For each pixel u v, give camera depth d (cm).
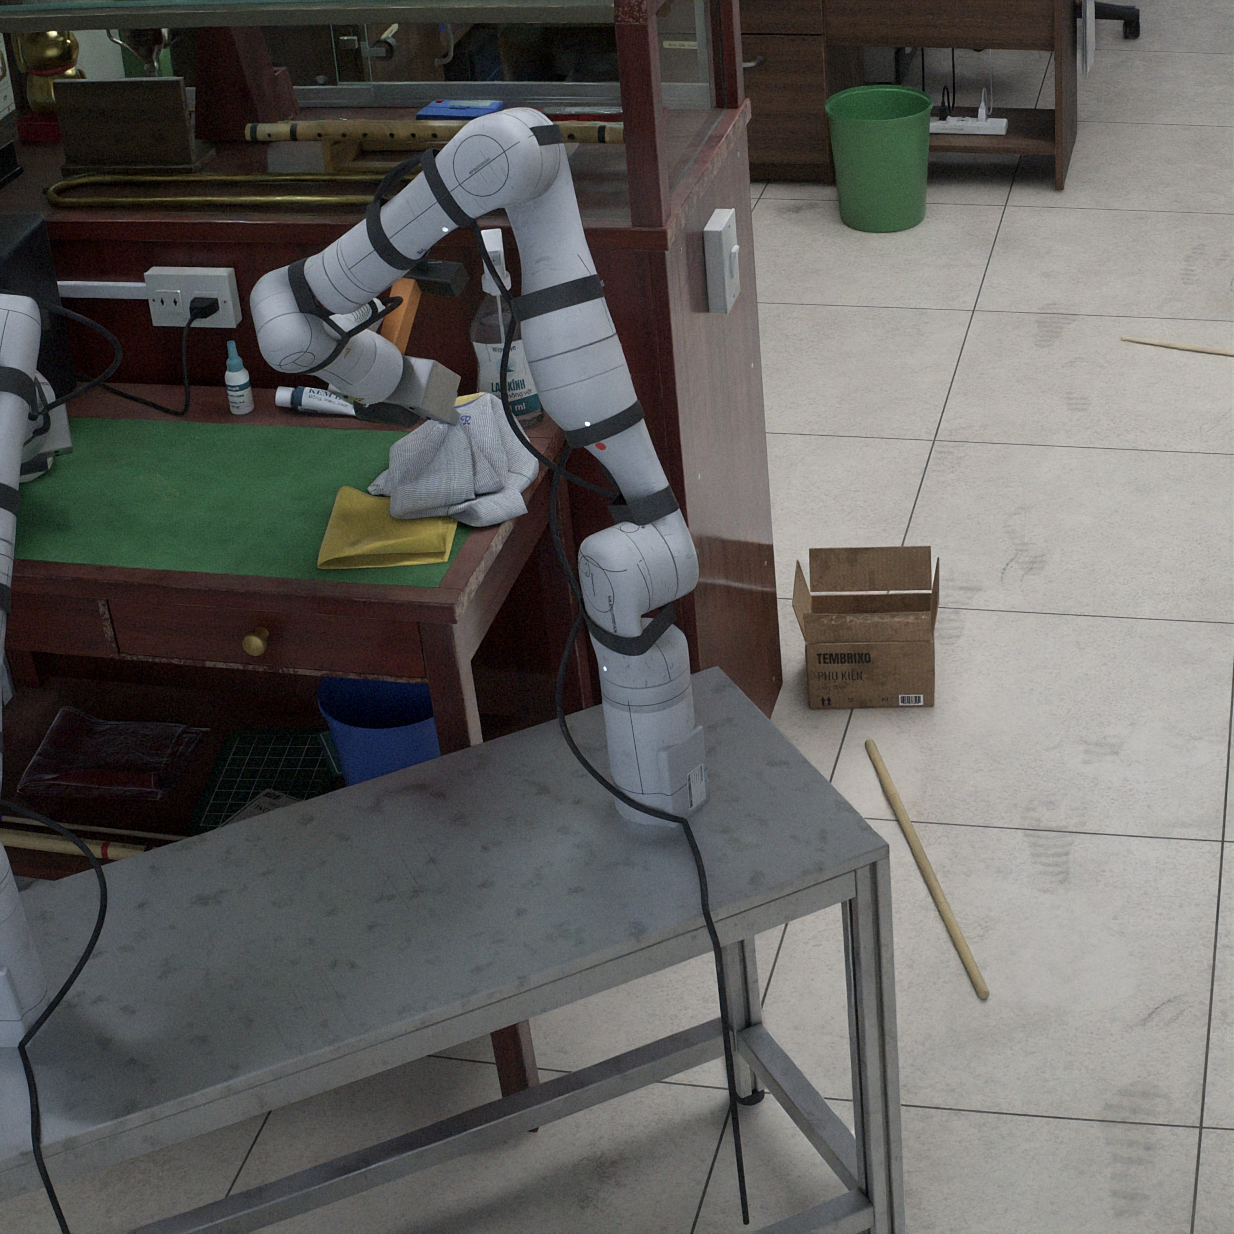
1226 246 528.3
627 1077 279.1
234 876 231.8
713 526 313.1
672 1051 281.8
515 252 283.8
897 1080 250.3
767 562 349.3
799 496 432.4
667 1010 308.9
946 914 322.9
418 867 232.9
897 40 548.3
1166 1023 303.2
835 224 546.6
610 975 223.0
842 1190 278.4
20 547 260.2
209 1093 204.0
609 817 239.7
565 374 221.5
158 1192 278.2
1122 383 468.8
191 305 287.4
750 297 328.7
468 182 217.7
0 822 290.6
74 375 292.8
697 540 304.4
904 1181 279.5
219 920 225.5
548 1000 220.3
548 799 242.7
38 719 311.8
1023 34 542.5
